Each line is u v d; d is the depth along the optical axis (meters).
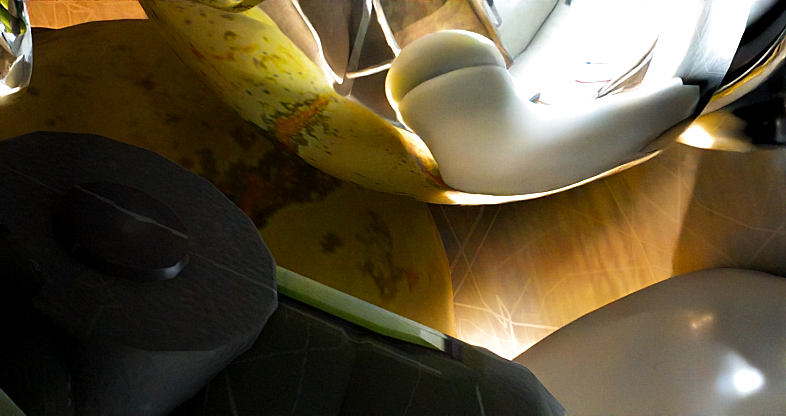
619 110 0.155
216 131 0.202
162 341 0.083
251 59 0.161
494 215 0.235
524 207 0.230
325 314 0.090
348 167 0.165
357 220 0.207
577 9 0.146
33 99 0.197
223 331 0.085
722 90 0.176
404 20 0.148
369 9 0.148
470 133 0.155
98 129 0.196
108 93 0.200
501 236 0.236
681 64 0.154
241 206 0.199
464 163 0.158
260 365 0.087
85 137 0.092
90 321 0.082
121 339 0.082
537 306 0.236
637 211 0.216
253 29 0.159
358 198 0.209
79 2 0.285
